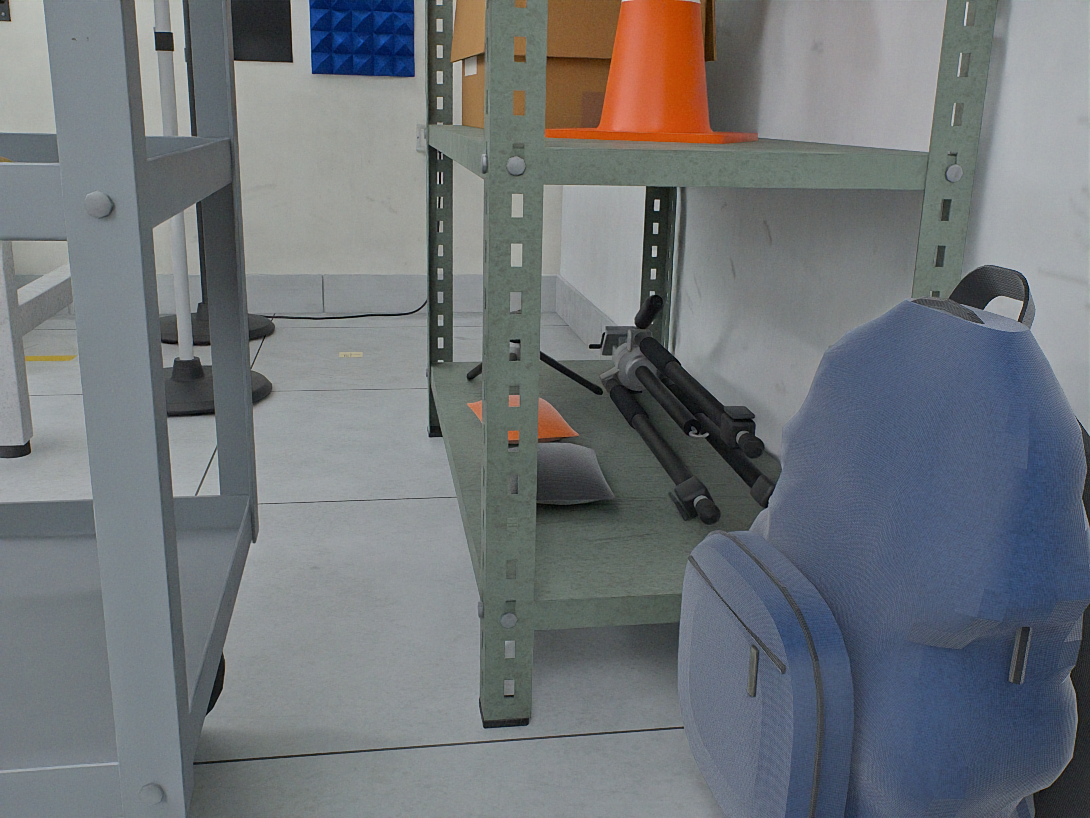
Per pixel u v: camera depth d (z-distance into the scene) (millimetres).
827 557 719
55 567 838
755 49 1394
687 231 1708
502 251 824
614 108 1089
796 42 1262
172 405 1825
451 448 1315
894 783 623
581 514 1112
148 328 487
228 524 924
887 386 699
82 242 471
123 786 546
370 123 2669
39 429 1743
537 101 797
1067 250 781
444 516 1419
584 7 1270
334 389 2033
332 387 2047
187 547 882
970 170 869
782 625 664
